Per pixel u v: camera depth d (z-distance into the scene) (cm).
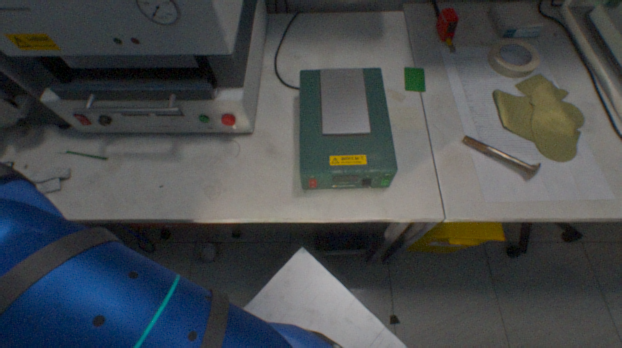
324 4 92.6
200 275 133.9
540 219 61.3
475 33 85.3
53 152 70.3
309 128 60.7
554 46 82.3
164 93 57.1
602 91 74.9
